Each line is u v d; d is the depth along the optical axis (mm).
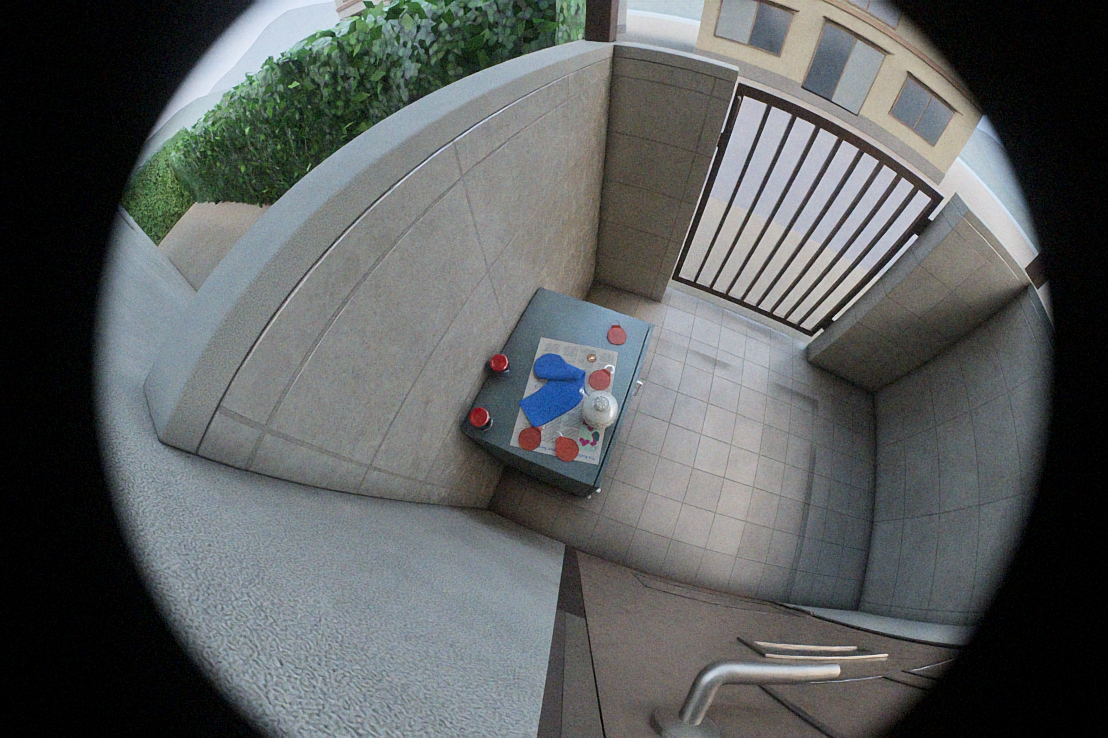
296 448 270
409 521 434
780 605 879
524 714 113
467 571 344
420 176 325
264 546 132
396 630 146
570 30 872
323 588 140
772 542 1074
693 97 712
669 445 1289
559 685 158
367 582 186
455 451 725
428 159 324
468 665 145
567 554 854
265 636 69
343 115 1237
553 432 708
